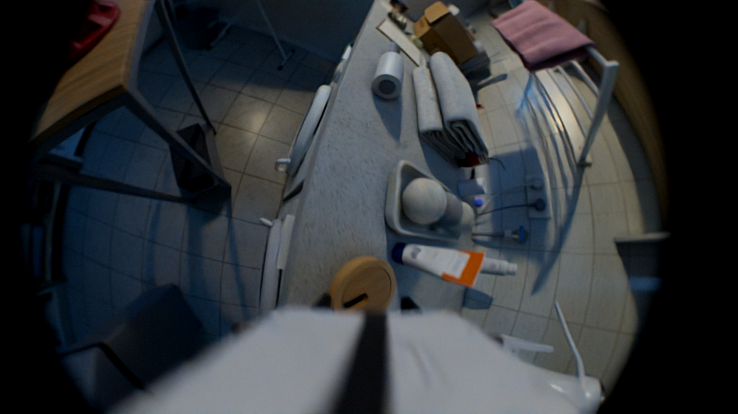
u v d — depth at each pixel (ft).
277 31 2.852
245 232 2.796
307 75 3.584
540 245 0.798
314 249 0.538
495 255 1.206
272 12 2.192
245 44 2.592
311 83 3.644
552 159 0.752
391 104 0.806
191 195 1.927
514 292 0.895
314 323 0.176
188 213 2.197
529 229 0.934
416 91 0.928
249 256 2.796
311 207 0.542
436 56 0.727
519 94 1.016
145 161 1.636
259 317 1.127
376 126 0.724
